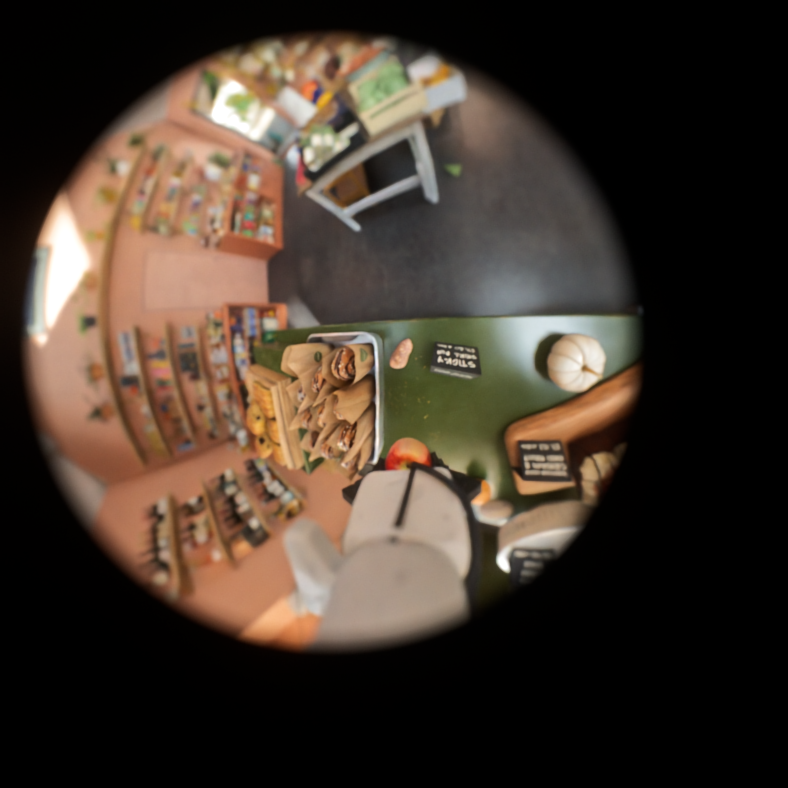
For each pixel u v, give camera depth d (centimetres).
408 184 69.2
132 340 98.4
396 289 117.3
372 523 6.9
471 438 25.4
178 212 128.1
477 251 71.7
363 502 9.6
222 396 198.4
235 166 137.9
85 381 56.3
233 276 212.8
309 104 45.9
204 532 52.1
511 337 19.7
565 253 30.7
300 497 99.3
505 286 63.8
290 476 140.5
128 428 86.7
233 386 173.1
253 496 108.5
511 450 16.8
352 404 30.7
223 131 115.4
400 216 102.1
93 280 56.2
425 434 33.6
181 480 102.5
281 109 105.3
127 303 99.1
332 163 53.6
